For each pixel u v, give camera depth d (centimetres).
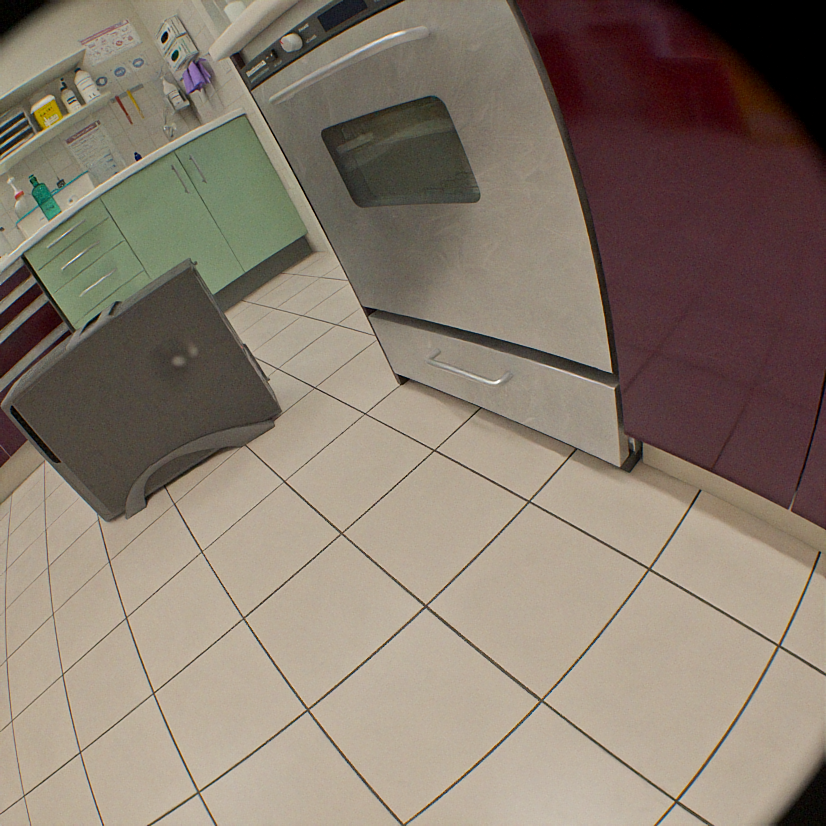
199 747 69.8
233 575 96.8
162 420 120.4
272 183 206.9
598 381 63.6
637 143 34.1
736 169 27.4
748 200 28.5
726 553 57.0
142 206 179.0
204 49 160.7
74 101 167.5
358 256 90.8
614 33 26.0
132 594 105.3
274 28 56.4
